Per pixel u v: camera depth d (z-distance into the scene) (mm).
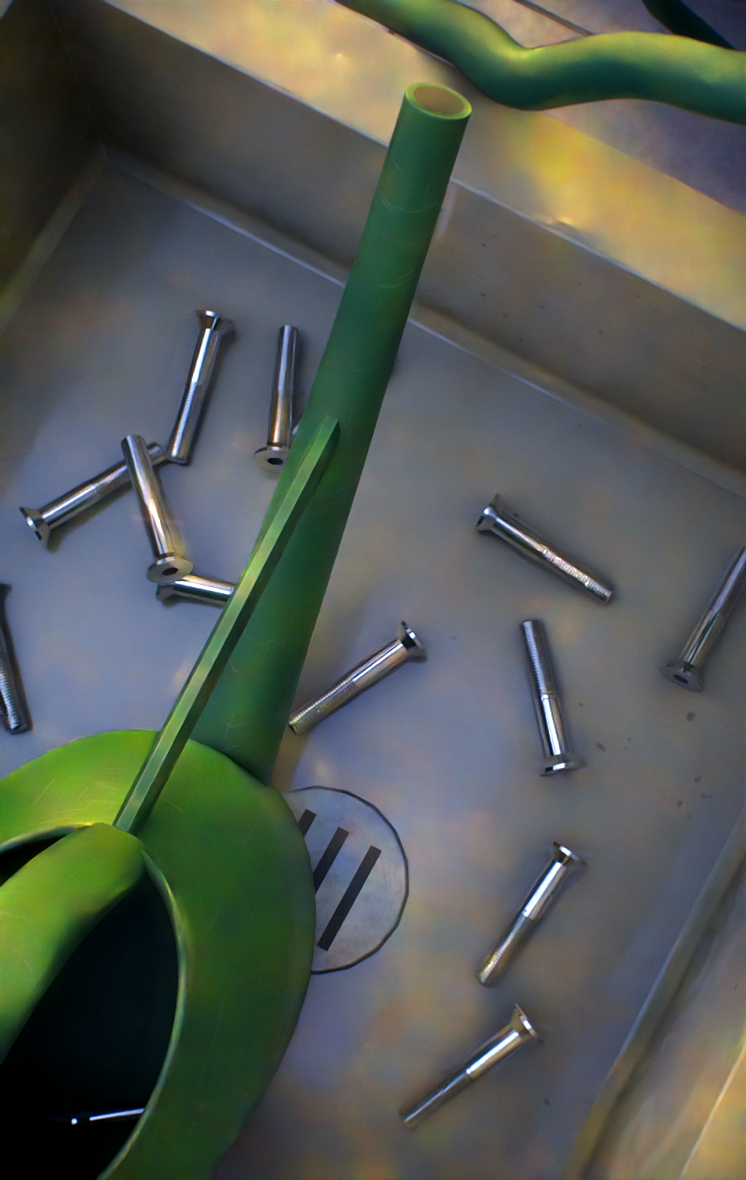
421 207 313
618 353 440
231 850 344
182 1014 311
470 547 477
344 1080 450
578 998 454
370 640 472
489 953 451
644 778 465
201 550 477
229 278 492
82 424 484
